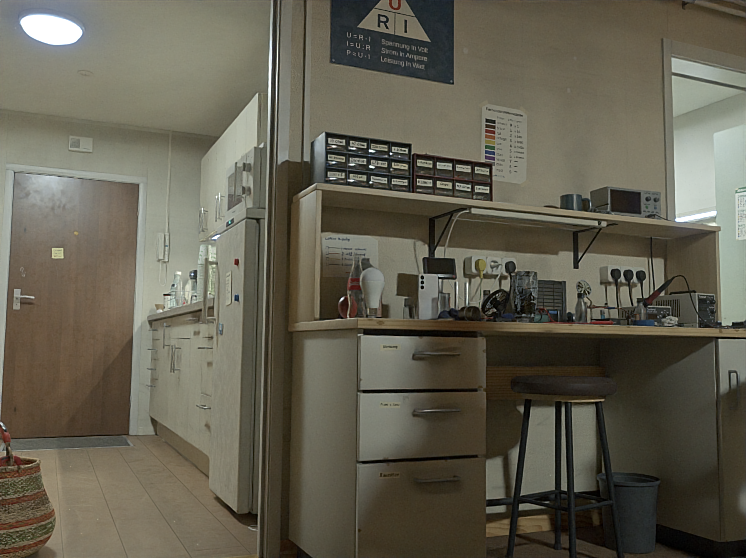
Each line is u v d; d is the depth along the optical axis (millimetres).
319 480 2102
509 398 2681
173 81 4746
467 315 2027
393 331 2193
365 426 1867
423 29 2720
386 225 2600
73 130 5527
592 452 2889
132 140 5697
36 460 2458
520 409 2768
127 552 2403
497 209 2489
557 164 2932
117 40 4118
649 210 2854
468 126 2774
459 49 2785
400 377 1918
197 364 3884
